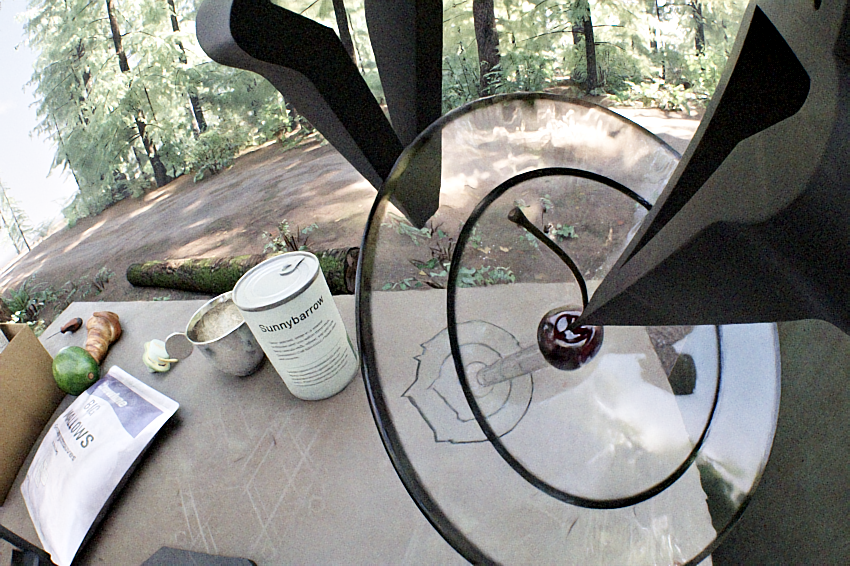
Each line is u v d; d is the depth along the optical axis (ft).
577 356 0.296
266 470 0.751
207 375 1.100
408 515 0.614
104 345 1.300
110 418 0.772
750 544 0.429
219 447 0.823
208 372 1.113
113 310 1.751
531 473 0.197
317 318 0.837
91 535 0.484
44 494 0.465
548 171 0.316
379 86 42.286
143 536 0.547
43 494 0.465
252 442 0.833
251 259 7.375
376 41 0.235
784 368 0.531
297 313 0.789
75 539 0.419
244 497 0.682
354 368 0.998
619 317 0.189
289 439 0.832
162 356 1.121
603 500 0.191
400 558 0.531
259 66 0.167
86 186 41.926
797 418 0.433
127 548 0.500
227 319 1.156
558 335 0.307
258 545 0.568
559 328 0.310
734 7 26.060
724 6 27.127
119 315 1.668
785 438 0.462
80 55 31.293
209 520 0.619
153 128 31.949
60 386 0.928
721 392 0.238
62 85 30.877
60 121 51.233
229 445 0.828
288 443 0.821
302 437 0.833
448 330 0.230
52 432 0.684
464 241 0.266
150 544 0.530
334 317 0.906
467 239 0.268
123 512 0.602
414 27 0.206
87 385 0.995
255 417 0.911
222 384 1.050
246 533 0.594
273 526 0.612
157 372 1.152
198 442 0.842
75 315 1.857
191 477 0.732
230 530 0.598
